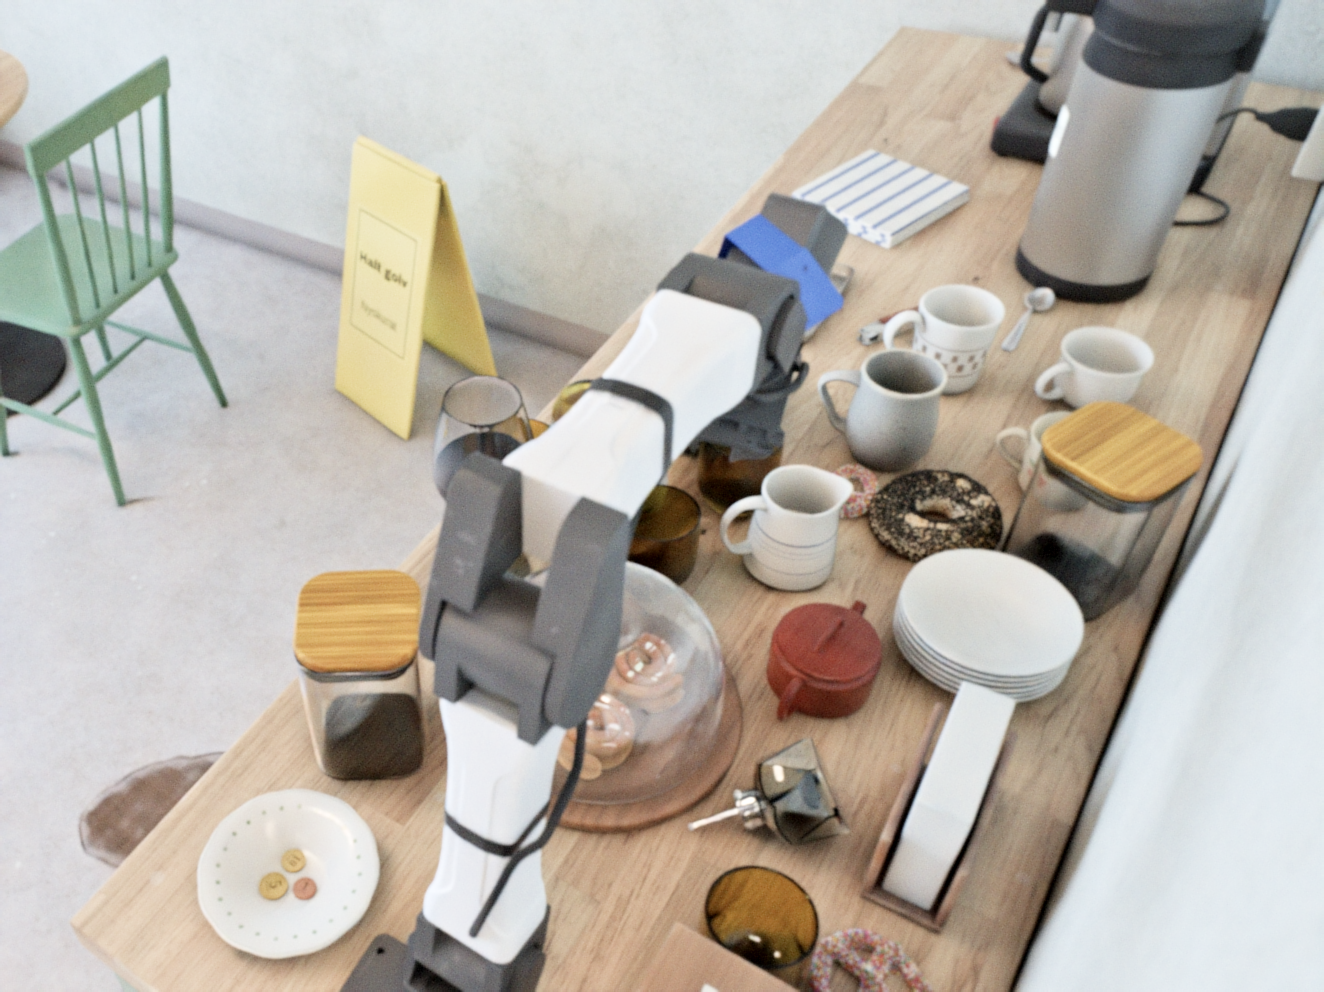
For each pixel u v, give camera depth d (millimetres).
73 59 3413
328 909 933
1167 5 1170
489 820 684
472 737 658
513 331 2994
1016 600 1041
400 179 2472
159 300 3284
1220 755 501
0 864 2077
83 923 967
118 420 2925
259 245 3408
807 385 1339
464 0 2495
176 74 3184
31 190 3818
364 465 2710
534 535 628
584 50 2394
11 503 2749
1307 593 475
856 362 1359
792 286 697
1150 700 837
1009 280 1437
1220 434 1218
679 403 639
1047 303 1391
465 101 2652
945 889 902
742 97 2249
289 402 2902
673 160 2421
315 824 988
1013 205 1548
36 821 2131
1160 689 809
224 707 2266
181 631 2414
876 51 2050
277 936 919
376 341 2717
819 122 1753
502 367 2910
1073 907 746
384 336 2687
